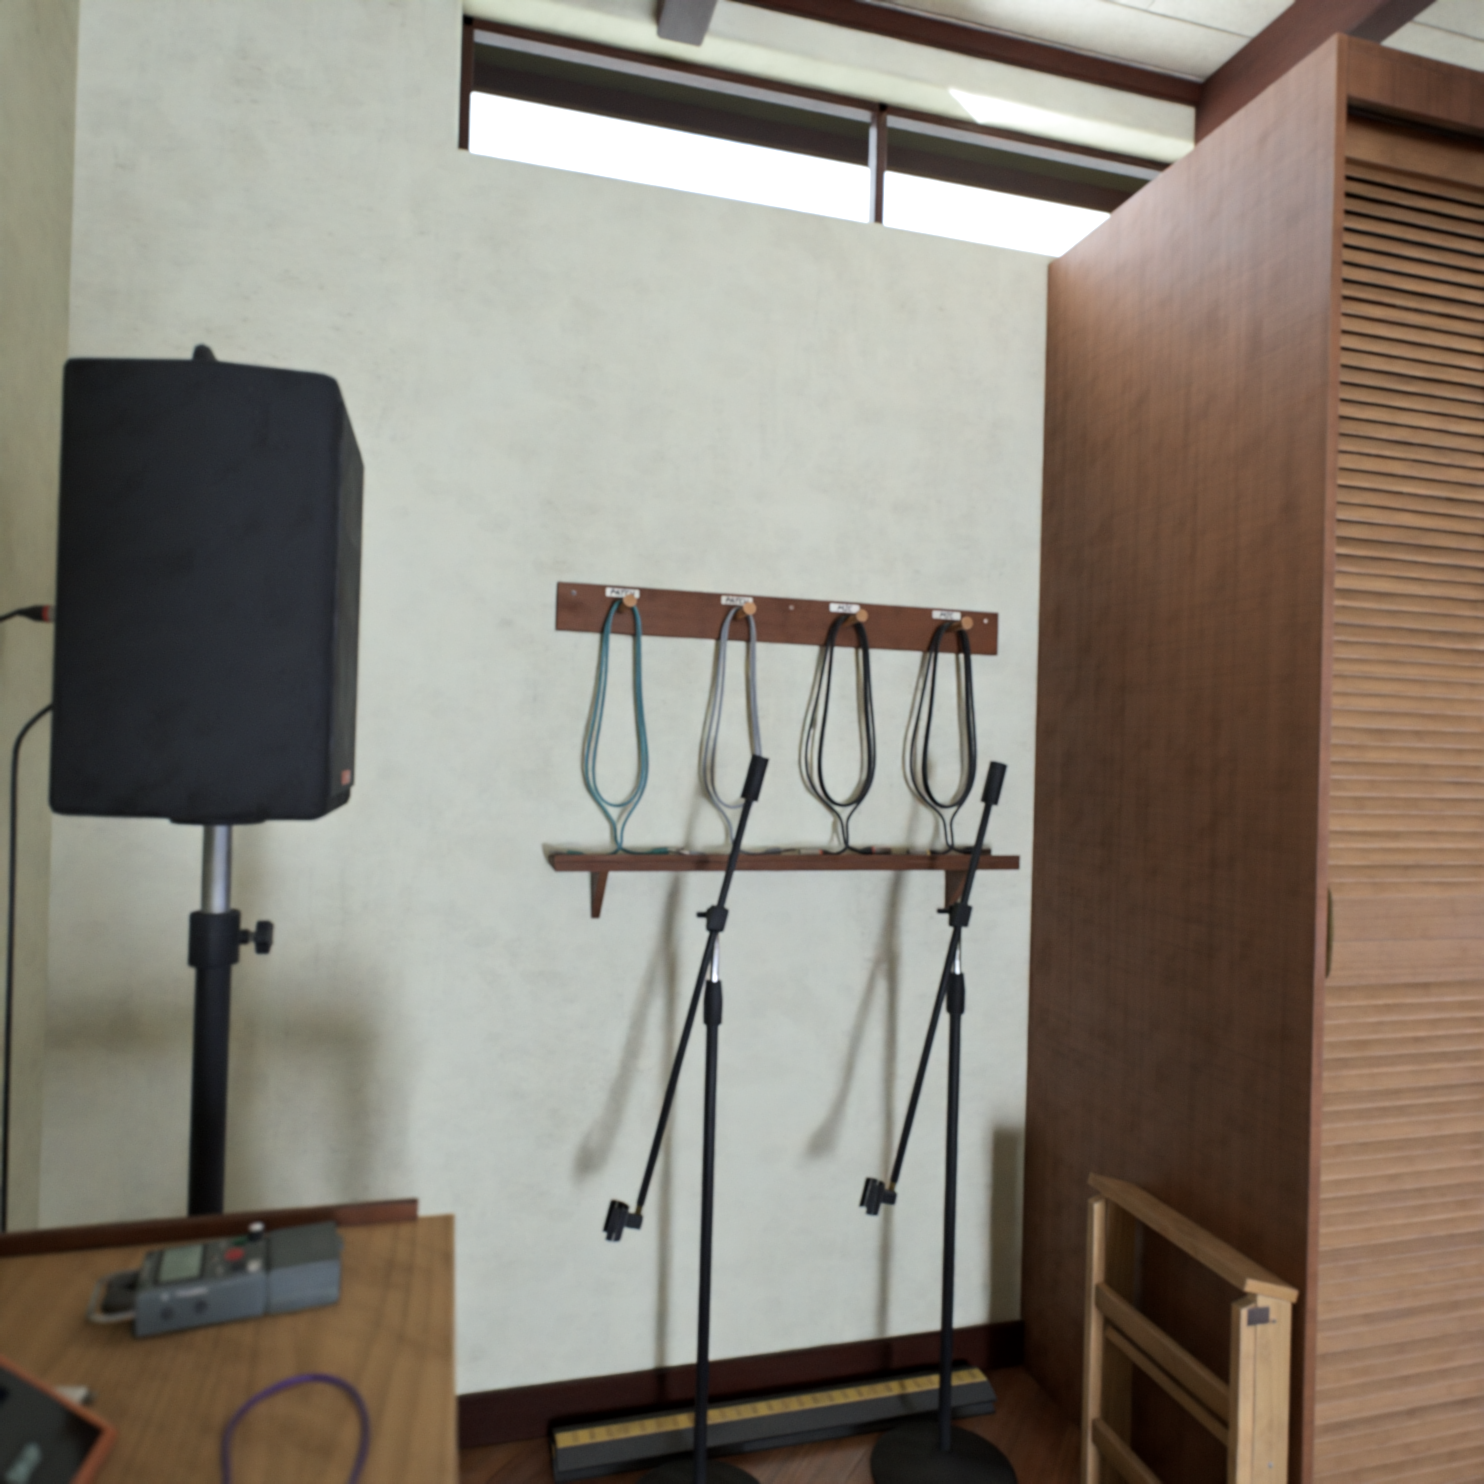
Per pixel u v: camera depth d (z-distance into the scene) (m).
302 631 1.060
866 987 2.055
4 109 1.426
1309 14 1.957
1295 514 1.500
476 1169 1.853
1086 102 2.189
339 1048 1.791
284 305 1.768
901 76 2.081
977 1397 1.980
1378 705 1.567
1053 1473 1.816
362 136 1.802
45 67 1.558
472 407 1.851
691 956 1.959
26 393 1.527
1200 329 1.706
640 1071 1.933
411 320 1.823
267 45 1.761
